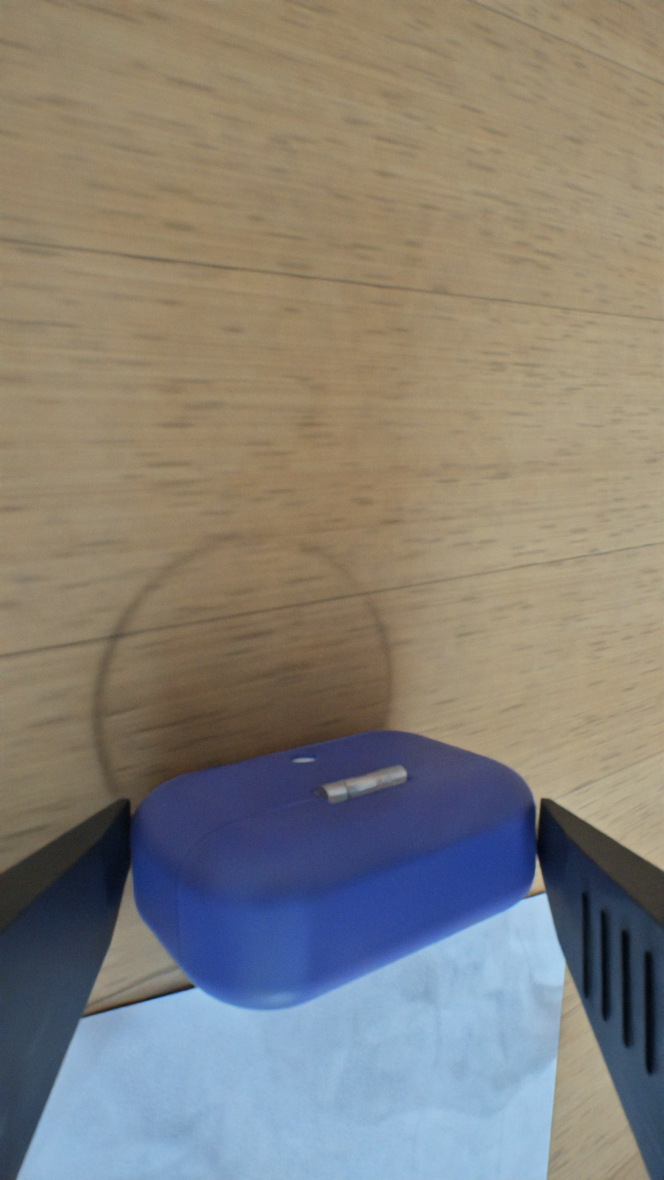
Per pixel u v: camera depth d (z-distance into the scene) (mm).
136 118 119
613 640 200
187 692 131
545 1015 193
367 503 150
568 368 183
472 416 165
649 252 198
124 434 121
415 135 151
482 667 172
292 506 140
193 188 125
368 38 143
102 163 116
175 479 127
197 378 128
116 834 113
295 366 139
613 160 187
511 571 176
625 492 199
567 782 193
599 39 181
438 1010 170
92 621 120
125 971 127
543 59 171
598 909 98
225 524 133
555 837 112
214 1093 138
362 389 148
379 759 127
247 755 138
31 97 110
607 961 96
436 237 156
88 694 121
